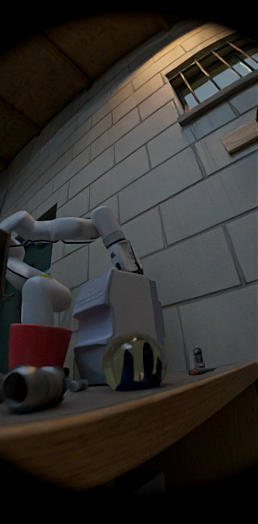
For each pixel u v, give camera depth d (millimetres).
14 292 1795
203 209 786
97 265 1051
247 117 796
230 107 871
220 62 1210
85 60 1974
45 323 593
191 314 681
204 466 479
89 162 1489
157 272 816
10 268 712
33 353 308
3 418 95
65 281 1172
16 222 740
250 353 542
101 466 97
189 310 689
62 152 1903
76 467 87
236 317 596
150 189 999
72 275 1151
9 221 746
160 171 1000
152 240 888
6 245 566
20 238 1925
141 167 1101
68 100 2401
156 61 1466
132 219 1012
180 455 526
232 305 614
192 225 792
